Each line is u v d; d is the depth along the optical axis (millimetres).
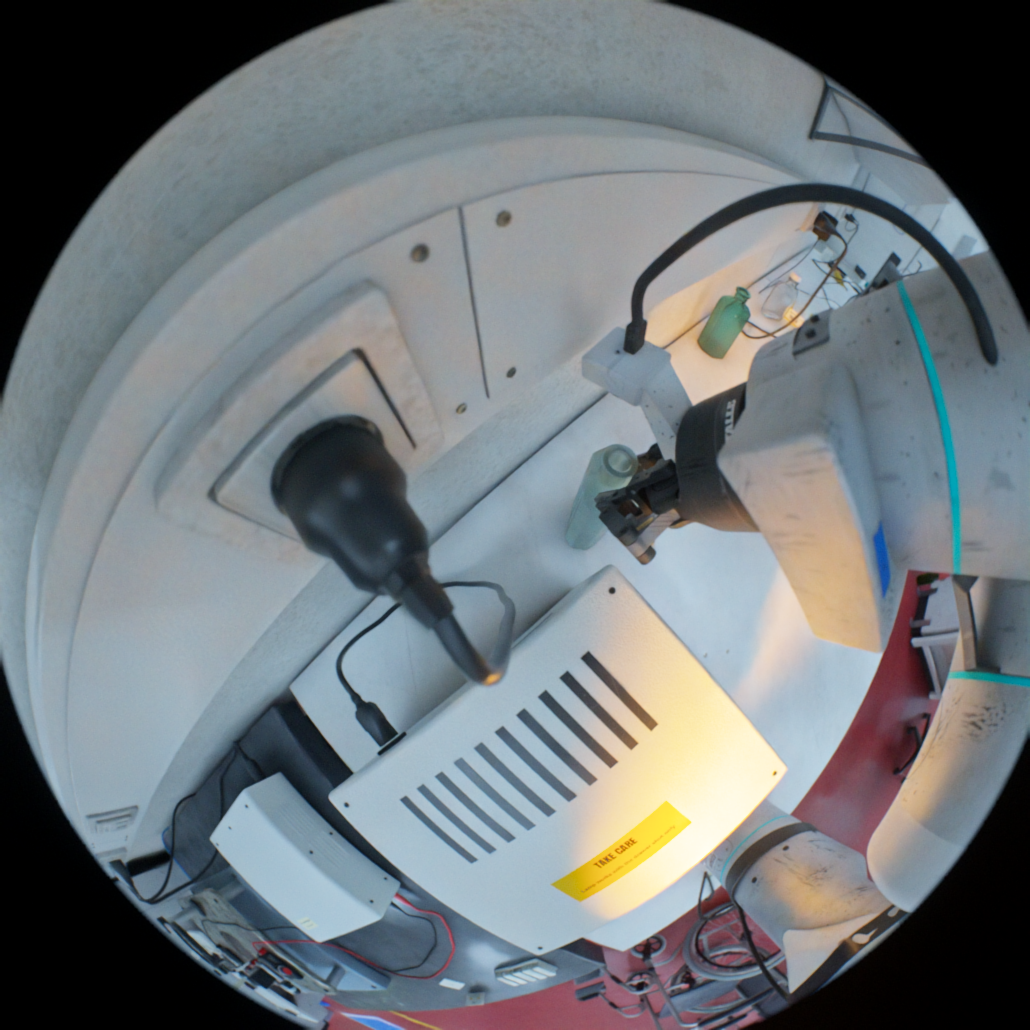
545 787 193
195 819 237
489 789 192
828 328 61
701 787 188
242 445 60
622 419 479
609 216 93
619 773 196
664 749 200
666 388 154
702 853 167
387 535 73
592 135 54
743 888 151
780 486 67
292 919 144
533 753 201
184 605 76
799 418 55
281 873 178
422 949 211
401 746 201
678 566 420
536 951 134
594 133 54
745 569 418
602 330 176
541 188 67
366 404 82
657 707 209
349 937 201
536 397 347
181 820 223
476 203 61
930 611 929
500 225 72
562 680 215
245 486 66
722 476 126
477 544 427
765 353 90
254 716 345
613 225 100
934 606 908
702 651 389
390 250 59
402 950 204
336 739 352
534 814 187
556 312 130
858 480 51
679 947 518
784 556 84
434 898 258
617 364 151
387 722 246
